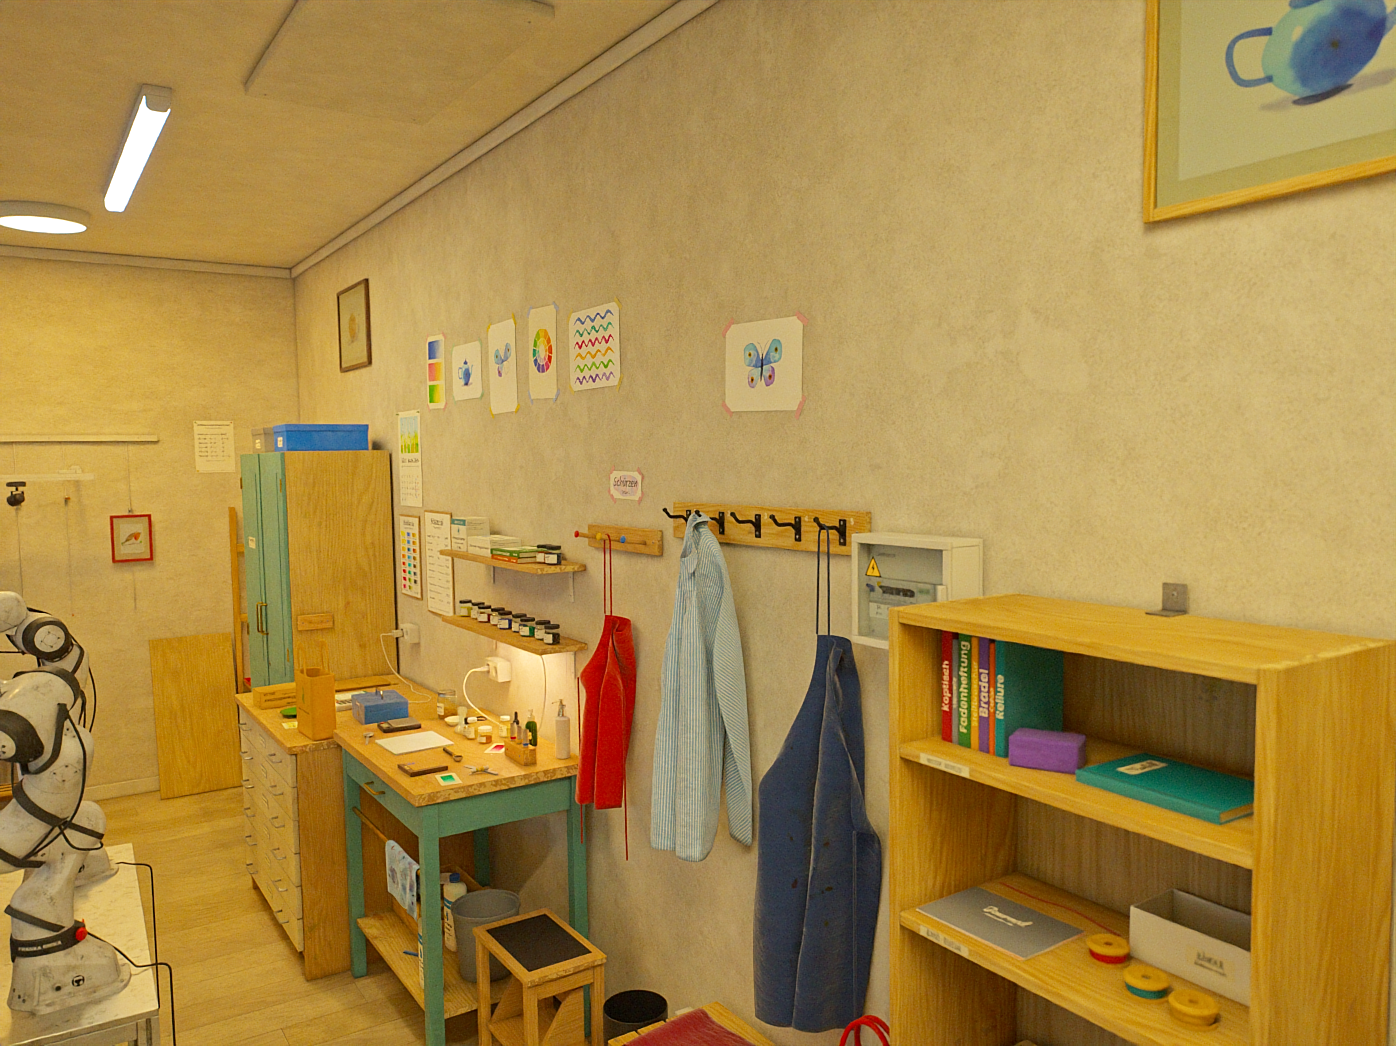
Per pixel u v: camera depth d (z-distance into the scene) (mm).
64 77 3093
